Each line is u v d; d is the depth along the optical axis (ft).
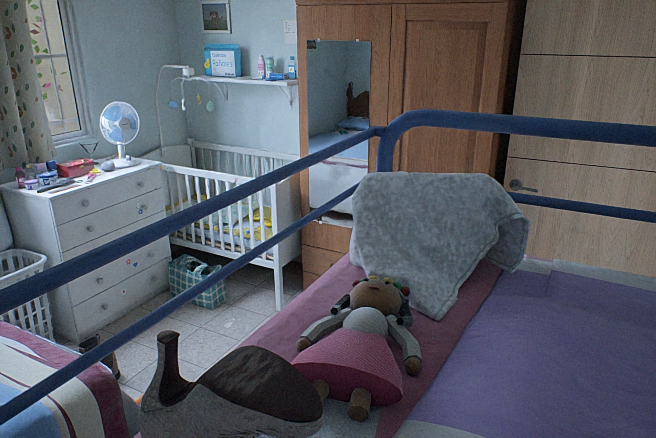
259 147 12.629
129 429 6.840
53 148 10.257
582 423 1.828
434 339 2.547
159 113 12.581
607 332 2.344
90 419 6.014
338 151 3.305
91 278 9.840
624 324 2.406
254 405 1.403
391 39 8.414
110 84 11.203
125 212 10.299
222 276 2.447
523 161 8.507
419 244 2.942
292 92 11.688
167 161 12.761
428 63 8.263
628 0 7.176
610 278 2.977
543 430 1.787
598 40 7.488
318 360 2.118
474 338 2.370
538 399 1.926
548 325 2.380
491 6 7.564
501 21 7.563
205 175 10.741
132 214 10.468
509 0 7.489
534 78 8.023
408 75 8.491
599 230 8.343
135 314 10.900
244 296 11.598
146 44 11.880
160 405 1.685
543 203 3.419
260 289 11.897
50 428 5.575
